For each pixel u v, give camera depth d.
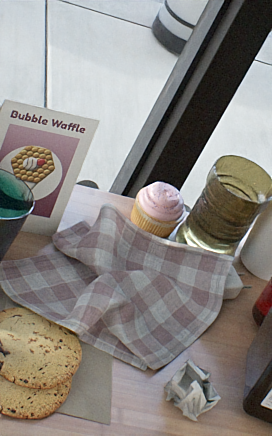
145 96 3.303
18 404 1.155
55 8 3.448
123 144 3.098
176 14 3.469
